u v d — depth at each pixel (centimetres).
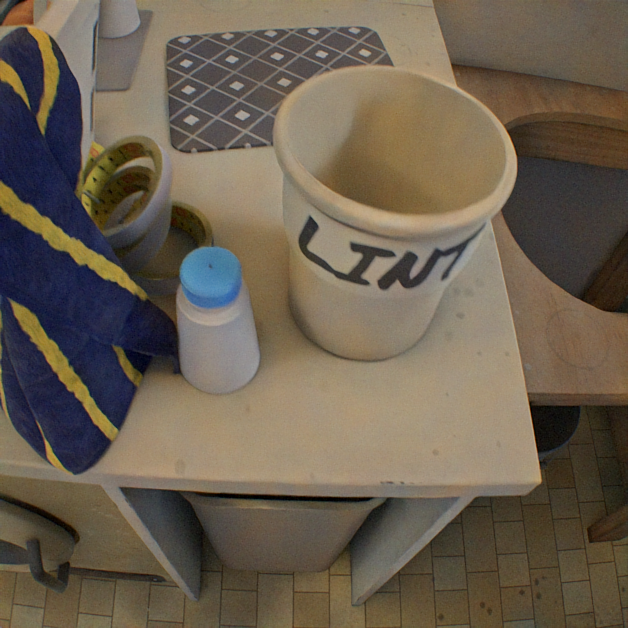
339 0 77.2
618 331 66.3
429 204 46.3
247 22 72.3
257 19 72.9
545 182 116.6
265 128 60.1
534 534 132.0
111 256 35.9
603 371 63.1
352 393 45.1
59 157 31.9
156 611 117.2
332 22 73.6
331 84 39.1
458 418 44.6
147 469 40.6
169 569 88.4
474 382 46.4
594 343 65.1
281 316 48.4
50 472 40.9
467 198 42.4
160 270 50.0
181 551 94.8
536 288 68.7
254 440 42.5
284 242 52.6
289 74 65.7
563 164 112.4
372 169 46.4
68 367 36.1
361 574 110.7
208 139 58.7
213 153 58.2
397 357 47.1
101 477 41.2
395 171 46.2
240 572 123.5
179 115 60.5
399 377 46.1
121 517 75.2
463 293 51.0
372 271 35.9
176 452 41.5
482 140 38.9
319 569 121.3
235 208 54.4
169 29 70.6
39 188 28.6
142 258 43.6
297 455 42.1
